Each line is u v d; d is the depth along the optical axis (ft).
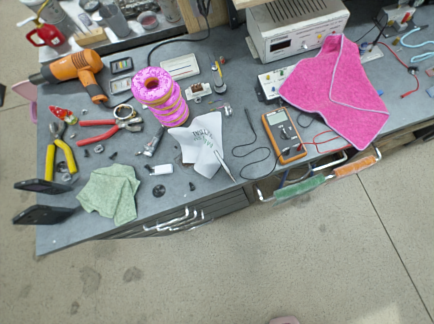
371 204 5.103
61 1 3.349
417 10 3.211
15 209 5.140
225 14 3.045
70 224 2.222
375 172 5.365
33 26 7.160
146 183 2.360
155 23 3.087
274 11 2.622
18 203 5.188
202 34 3.090
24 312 4.433
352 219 4.991
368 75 2.820
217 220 5.012
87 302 4.482
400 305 4.413
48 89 2.793
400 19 3.021
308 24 2.547
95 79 2.840
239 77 2.829
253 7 2.650
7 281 4.627
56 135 2.509
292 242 4.837
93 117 2.646
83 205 2.227
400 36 3.042
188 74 2.797
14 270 4.698
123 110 2.676
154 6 3.195
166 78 1.999
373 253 4.745
